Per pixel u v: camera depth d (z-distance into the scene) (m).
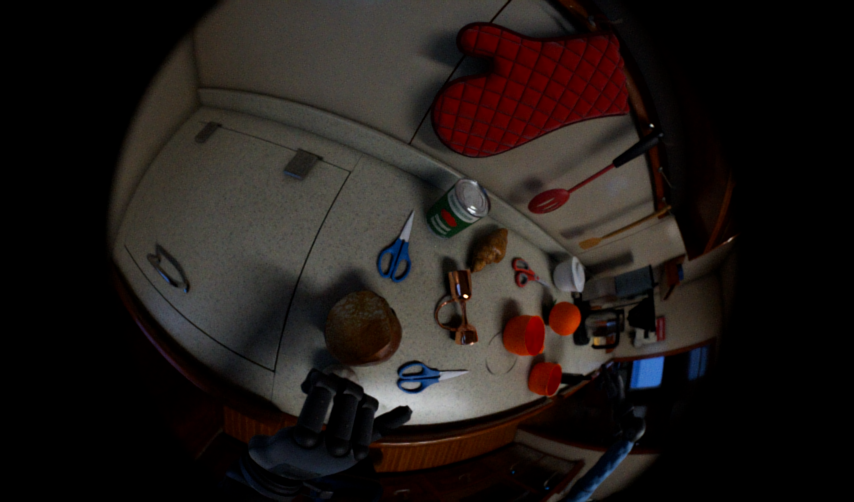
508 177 0.341
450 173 0.353
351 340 0.181
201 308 0.129
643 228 0.291
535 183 0.332
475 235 0.405
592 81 0.096
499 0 0.073
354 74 0.201
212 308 0.142
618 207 0.286
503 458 0.807
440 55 0.166
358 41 0.149
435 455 0.827
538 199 0.310
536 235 0.469
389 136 0.308
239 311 0.166
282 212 0.239
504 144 0.226
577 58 0.083
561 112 0.152
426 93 0.225
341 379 0.118
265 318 0.184
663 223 0.230
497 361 0.327
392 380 0.235
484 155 0.257
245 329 0.163
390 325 0.189
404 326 0.274
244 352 0.150
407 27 0.131
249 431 0.384
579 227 0.403
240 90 0.181
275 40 0.112
